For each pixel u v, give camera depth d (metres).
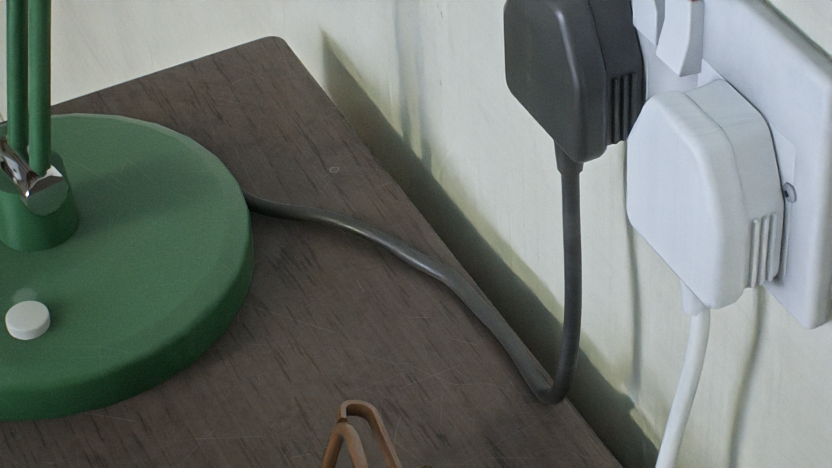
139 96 0.849
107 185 0.766
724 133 0.535
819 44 0.522
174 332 0.709
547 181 0.718
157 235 0.744
